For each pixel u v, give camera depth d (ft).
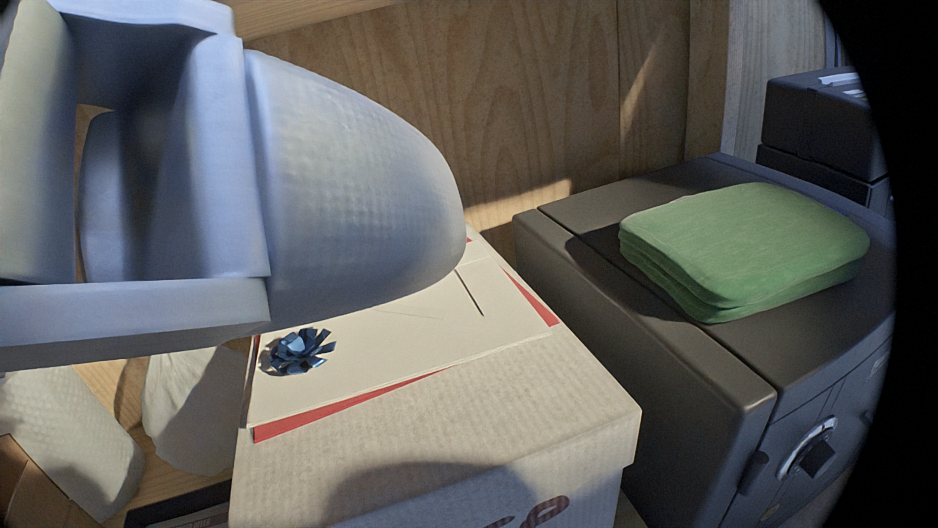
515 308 1.418
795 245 1.190
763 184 1.568
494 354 1.303
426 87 2.108
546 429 1.040
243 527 0.973
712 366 1.100
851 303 1.128
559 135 2.401
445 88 2.132
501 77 2.170
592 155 2.512
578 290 1.675
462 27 2.011
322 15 1.364
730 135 2.303
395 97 2.096
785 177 1.873
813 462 1.182
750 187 1.554
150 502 2.095
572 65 2.224
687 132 2.543
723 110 2.219
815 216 1.289
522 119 2.305
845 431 1.372
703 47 2.195
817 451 1.187
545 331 1.293
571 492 1.165
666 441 1.338
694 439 1.181
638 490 1.630
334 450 1.123
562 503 1.184
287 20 1.178
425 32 1.985
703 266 1.221
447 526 1.055
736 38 2.021
